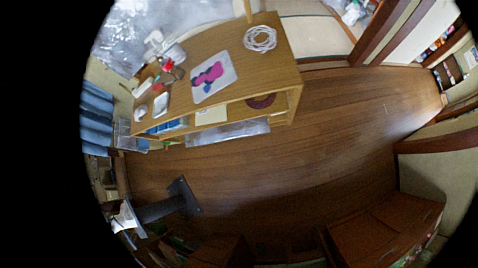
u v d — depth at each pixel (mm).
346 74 1152
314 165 956
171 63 282
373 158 956
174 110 336
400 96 1109
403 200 601
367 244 400
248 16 385
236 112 582
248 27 417
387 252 221
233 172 940
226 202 871
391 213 556
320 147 990
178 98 346
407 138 914
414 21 389
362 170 934
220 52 382
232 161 961
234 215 841
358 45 926
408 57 1013
